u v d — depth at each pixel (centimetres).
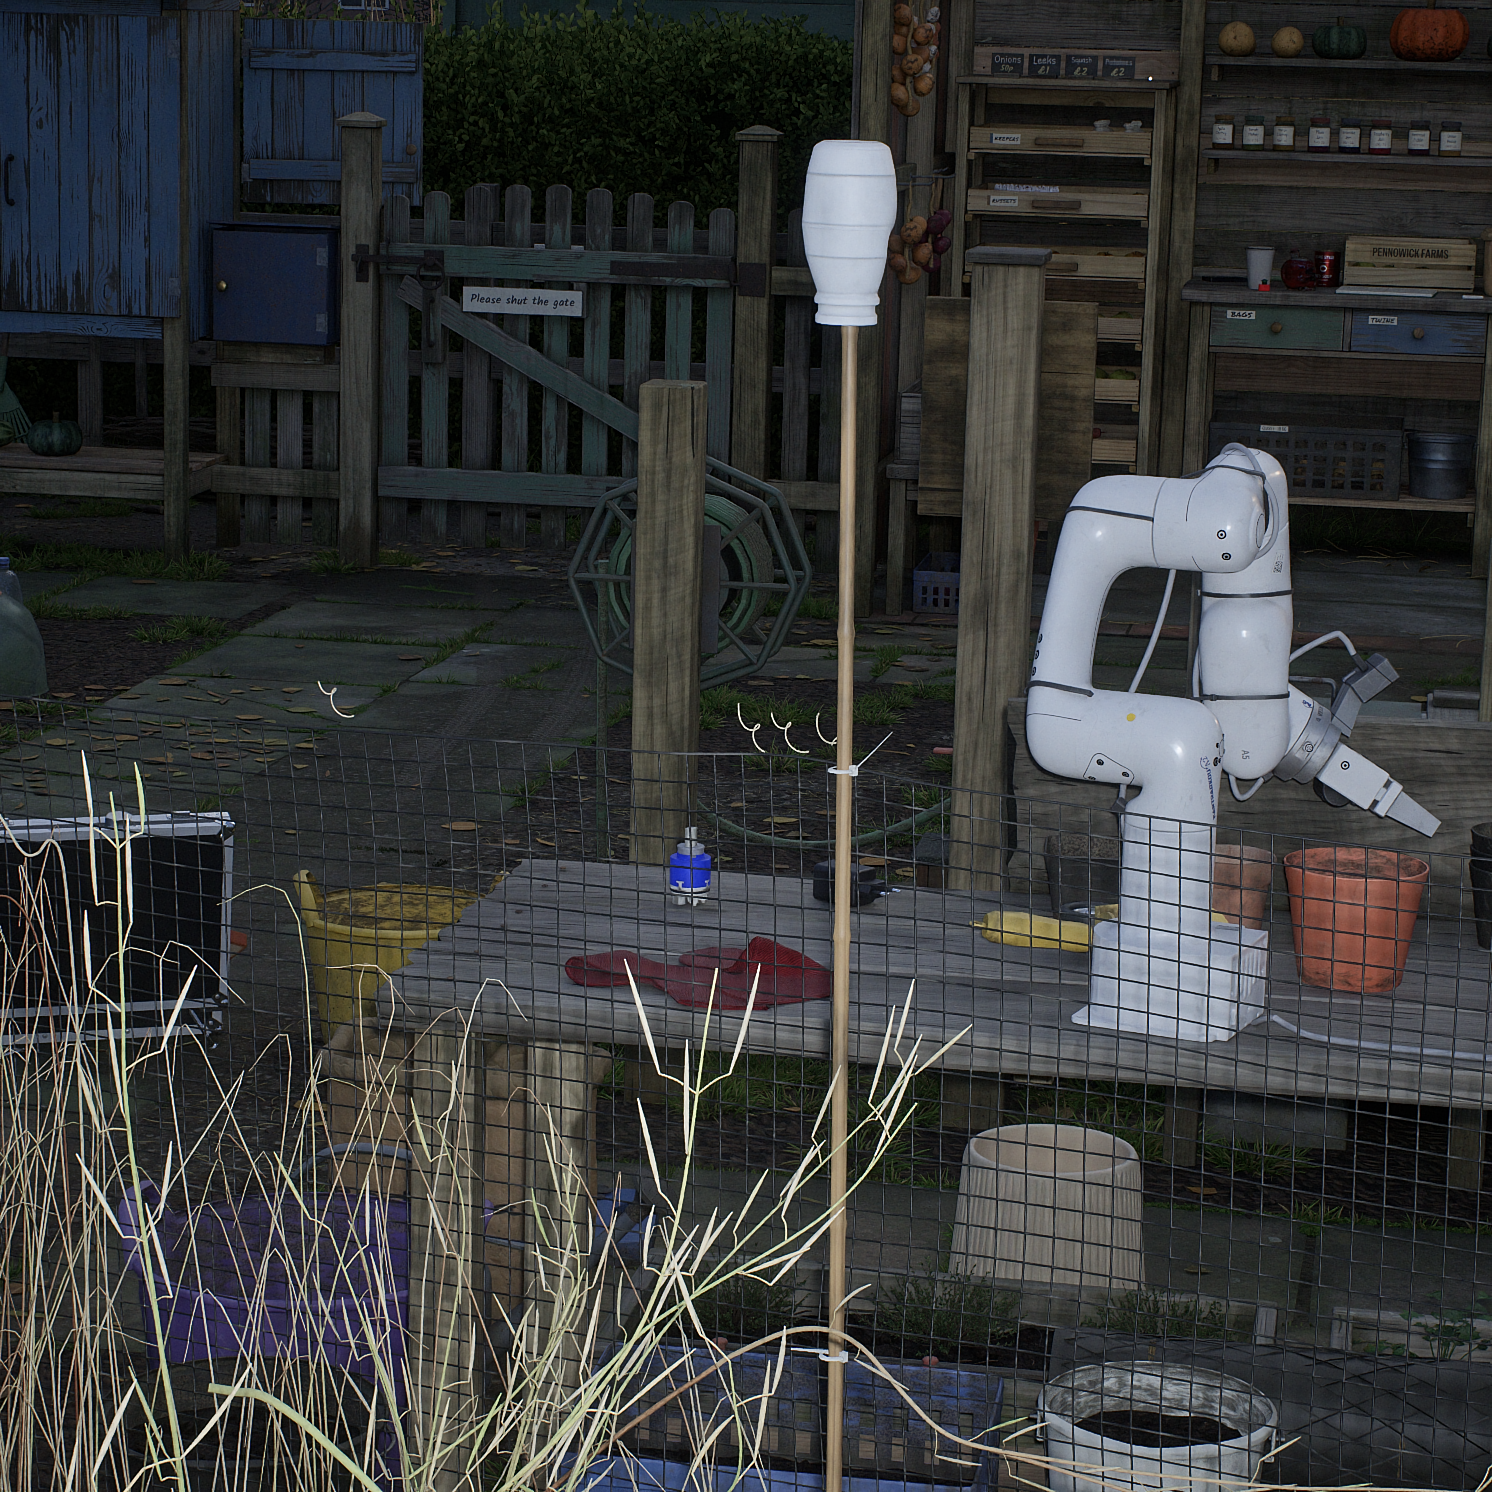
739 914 361.1
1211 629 334.9
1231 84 1196.5
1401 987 340.3
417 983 332.4
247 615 1025.2
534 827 771.2
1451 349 1141.5
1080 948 338.1
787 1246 515.7
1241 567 326.2
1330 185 1196.9
